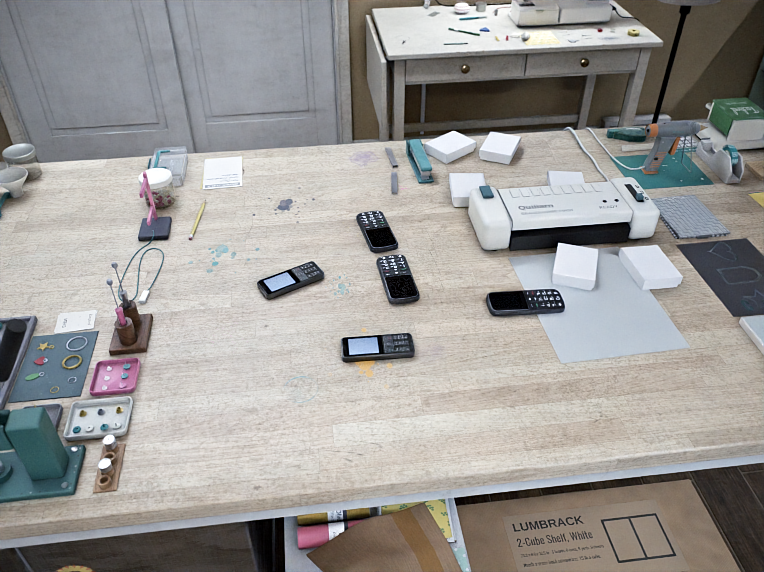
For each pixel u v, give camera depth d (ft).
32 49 9.807
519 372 3.677
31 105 10.307
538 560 5.567
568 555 5.600
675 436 3.347
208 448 3.296
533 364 3.722
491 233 4.377
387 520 4.680
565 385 3.604
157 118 10.693
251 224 4.757
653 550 5.633
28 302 4.124
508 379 3.638
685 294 4.172
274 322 3.984
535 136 5.753
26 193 5.073
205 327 3.952
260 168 5.350
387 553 4.380
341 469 3.203
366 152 5.545
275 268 4.376
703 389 3.581
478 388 3.589
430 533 4.655
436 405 3.501
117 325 3.716
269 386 3.602
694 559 5.574
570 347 3.822
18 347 2.653
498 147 5.420
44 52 9.854
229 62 10.425
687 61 11.145
